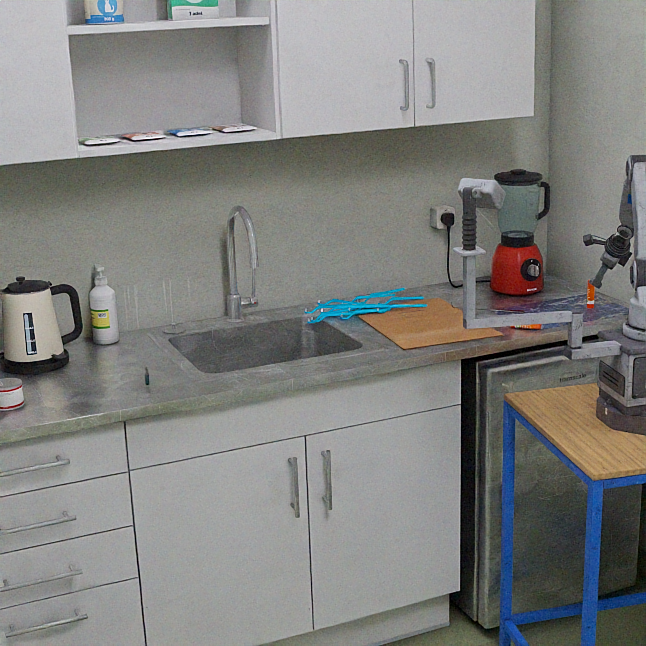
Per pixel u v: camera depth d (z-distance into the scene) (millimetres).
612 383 2658
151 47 3046
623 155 3319
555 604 3296
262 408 2807
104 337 3090
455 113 3149
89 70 2994
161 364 2921
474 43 3117
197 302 3302
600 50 3343
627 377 2586
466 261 2495
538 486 3152
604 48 3324
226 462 2805
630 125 3268
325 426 2896
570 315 2561
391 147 3431
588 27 3378
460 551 3286
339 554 3016
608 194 3414
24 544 2640
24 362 2877
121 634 2808
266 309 3399
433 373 2990
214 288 3312
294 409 2845
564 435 2640
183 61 3092
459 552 3183
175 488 2765
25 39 2629
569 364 3085
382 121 3063
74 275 3130
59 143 2724
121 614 2793
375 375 2918
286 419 2843
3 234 3021
